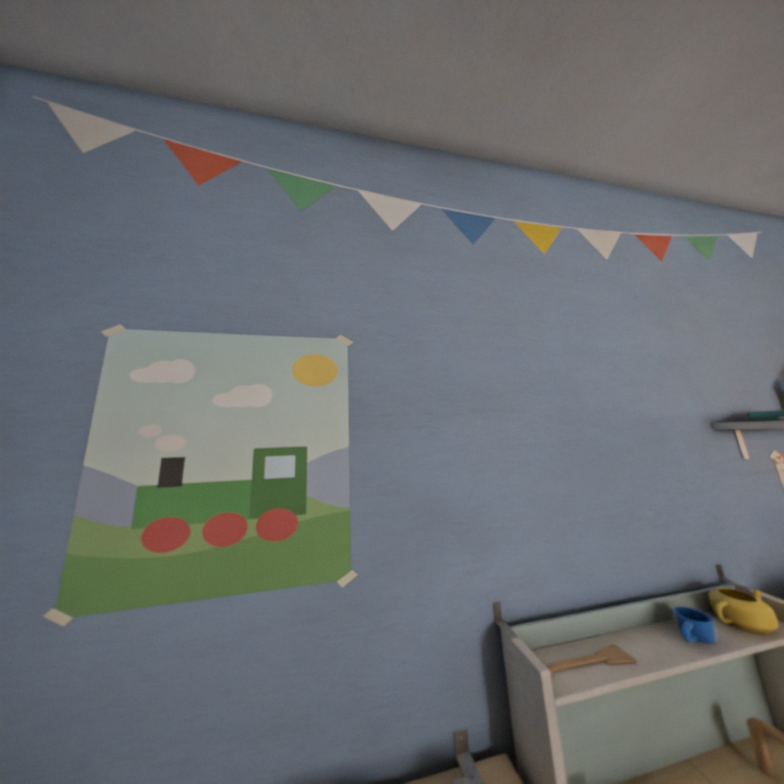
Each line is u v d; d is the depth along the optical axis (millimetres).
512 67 604
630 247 848
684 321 820
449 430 590
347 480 523
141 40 549
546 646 505
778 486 744
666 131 744
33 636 391
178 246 563
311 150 687
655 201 929
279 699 430
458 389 617
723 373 802
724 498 697
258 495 487
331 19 528
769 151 807
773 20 544
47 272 503
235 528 469
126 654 406
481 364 644
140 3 502
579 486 622
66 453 447
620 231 856
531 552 565
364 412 562
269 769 409
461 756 455
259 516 480
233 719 414
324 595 474
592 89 648
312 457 520
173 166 602
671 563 624
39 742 369
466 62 594
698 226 946
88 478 444
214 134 641
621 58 594
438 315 651
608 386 705
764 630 512
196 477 475
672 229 912
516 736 459
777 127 742
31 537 415
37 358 469
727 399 781
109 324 504
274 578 464
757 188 933
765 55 595
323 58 582
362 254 647
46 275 501
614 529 615
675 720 521
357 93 643
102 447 457
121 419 472
